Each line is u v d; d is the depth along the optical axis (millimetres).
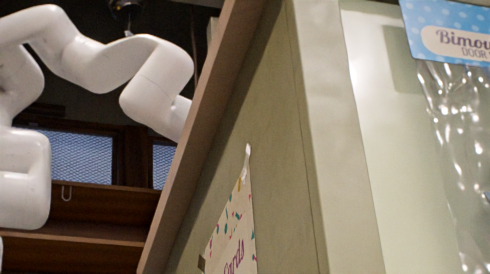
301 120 700
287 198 719
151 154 3811
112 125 3841
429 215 687
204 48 4251
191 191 1106
